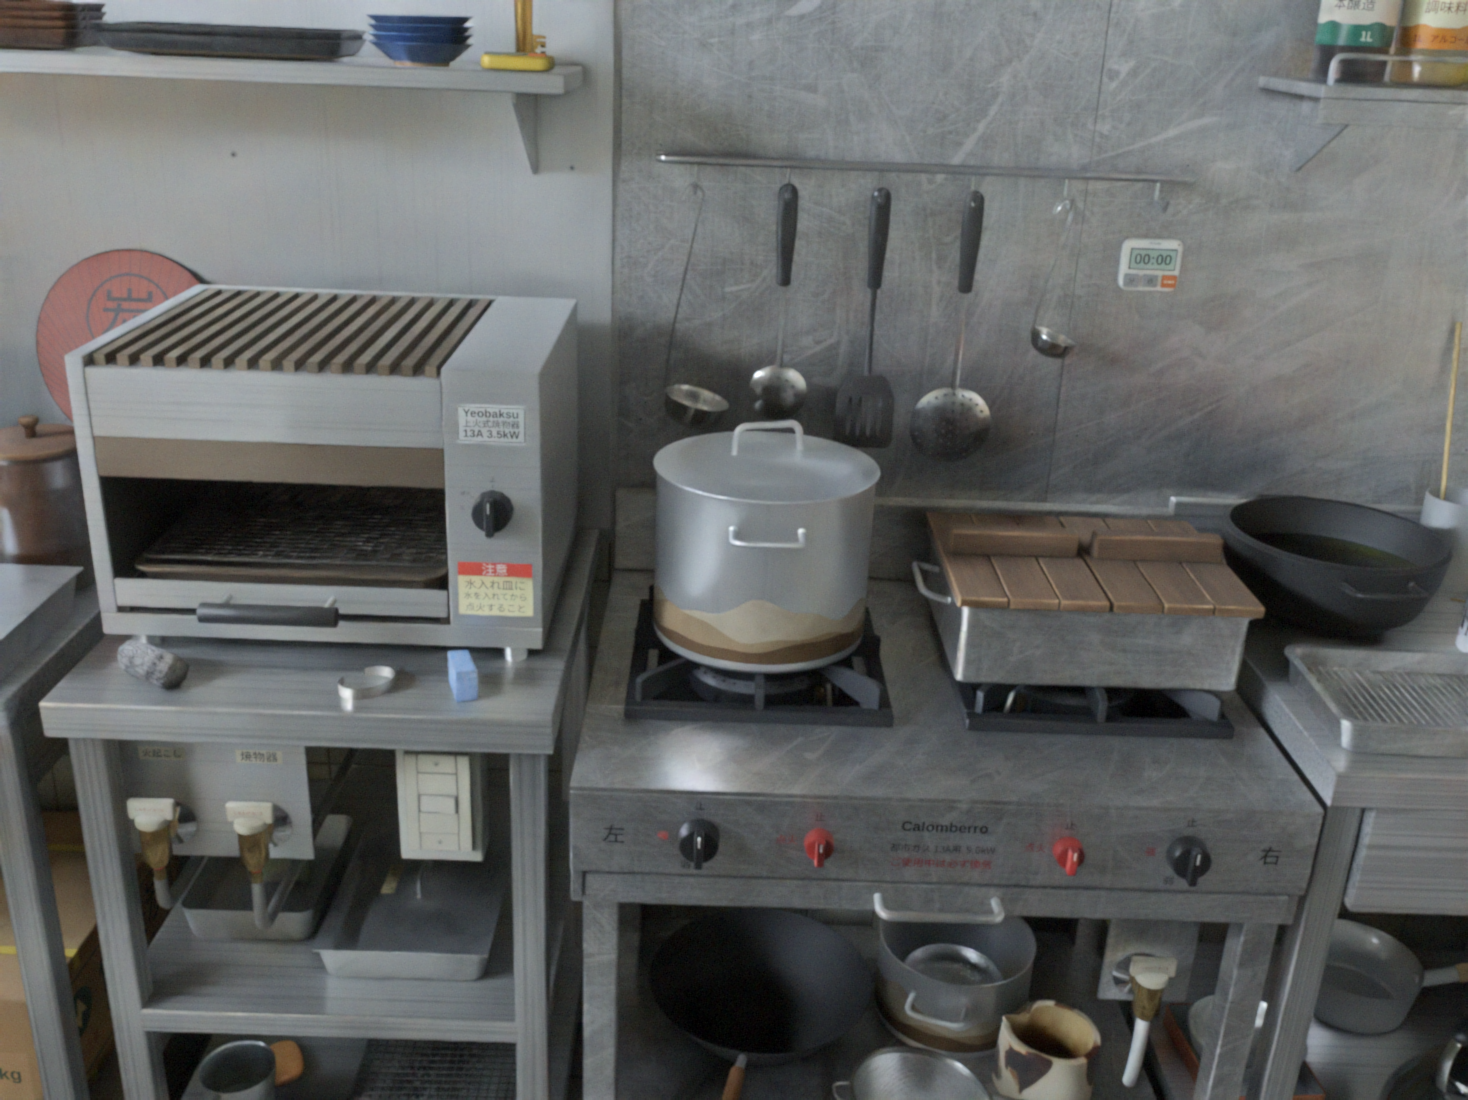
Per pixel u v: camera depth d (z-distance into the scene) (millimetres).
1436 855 1398
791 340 1795
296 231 1749
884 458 1855
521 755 1431
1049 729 1495
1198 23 1651
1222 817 1373
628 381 1816
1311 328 1787
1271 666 1572
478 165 1718
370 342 1488
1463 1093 1664
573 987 2009
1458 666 1529
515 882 1489
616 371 1819
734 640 1487
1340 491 1870
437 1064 1845
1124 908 1414
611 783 1369
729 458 1506
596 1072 1517
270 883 1777
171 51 1501
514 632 1475
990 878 1401
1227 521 1700
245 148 1711
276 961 1641
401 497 1757
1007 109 1688
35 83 1684
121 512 1468
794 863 1395
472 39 1663
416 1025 1561
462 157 1714
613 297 1782
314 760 2038
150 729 1396
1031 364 1806
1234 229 1741
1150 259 1738
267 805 1469
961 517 1681
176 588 1455
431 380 1374
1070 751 1464
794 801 1368
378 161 1716
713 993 1939
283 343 1442
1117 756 1458
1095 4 1644
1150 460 1854
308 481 1412
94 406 1384
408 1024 1561
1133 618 1471
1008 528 1565
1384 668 1532
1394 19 1512
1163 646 1483
